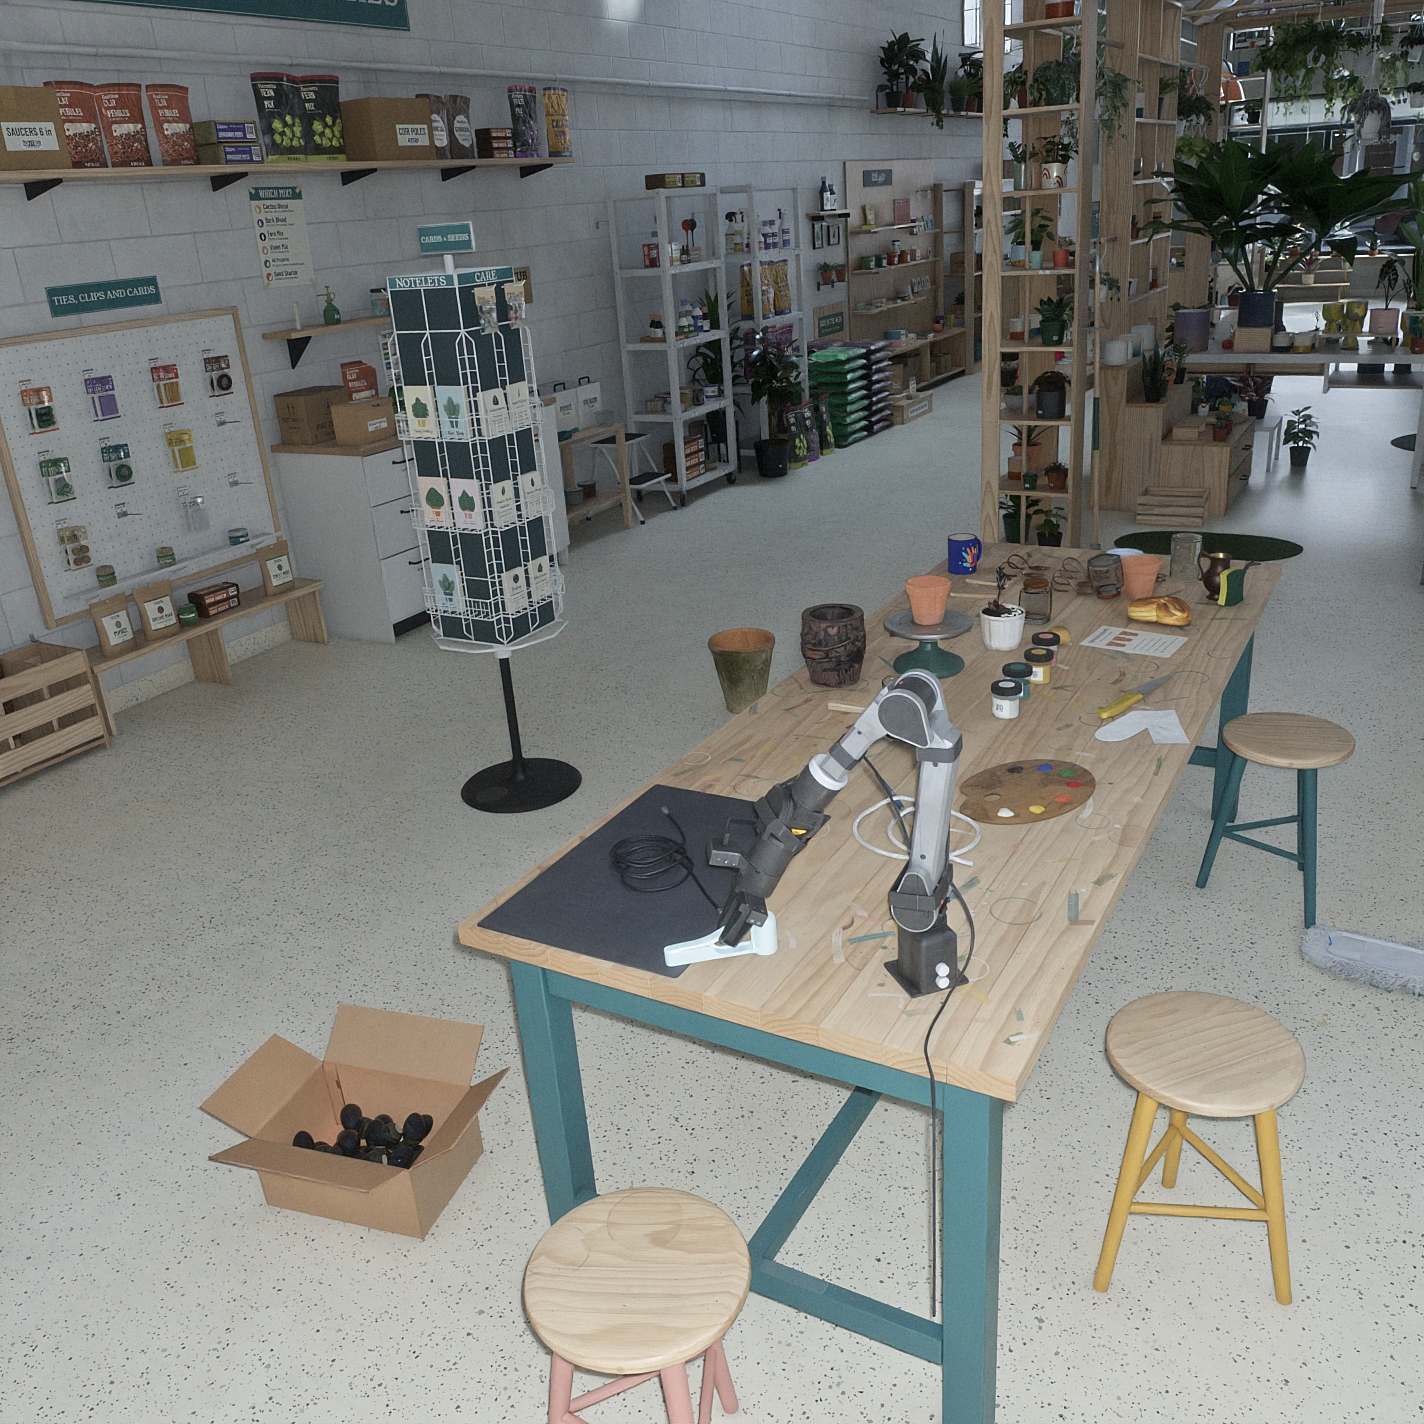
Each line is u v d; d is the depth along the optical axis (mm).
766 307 8605
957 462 8652
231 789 4391
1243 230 6856
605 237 7673
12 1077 2935
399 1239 2387
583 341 7620
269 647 5847
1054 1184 2403
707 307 8045
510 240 6929
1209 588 3186
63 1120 2778
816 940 1871
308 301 5782
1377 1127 2477
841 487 8171
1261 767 3994
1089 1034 2817
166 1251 2395
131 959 3390
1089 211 5707
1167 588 3313
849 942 1860
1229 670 2771
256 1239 2410
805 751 2506
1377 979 2901
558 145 6881
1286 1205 2309
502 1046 2926
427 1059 2579
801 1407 1995
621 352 7799
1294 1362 2002
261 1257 2366
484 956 3289
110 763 4688
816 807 1725
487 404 3615
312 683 5359
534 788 4161
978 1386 1844
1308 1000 2871
